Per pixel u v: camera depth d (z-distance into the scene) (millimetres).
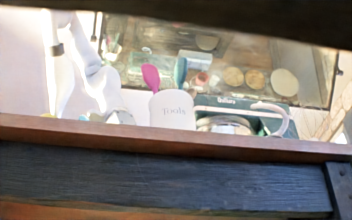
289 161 1199
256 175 1145
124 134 1073
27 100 3889
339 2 165
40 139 1055
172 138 1098
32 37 3361
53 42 1467
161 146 1106
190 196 1063
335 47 183
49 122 1045
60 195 986
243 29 174
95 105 4004
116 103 1257
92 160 1066
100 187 1023
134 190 1039
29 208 1304
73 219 1367
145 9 163
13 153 1027
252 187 1118
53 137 1052
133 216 1370
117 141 1080
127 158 1093
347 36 178
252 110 1560
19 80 3696
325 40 180
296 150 1164
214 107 1528
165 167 1101
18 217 1346
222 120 1525
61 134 1046
